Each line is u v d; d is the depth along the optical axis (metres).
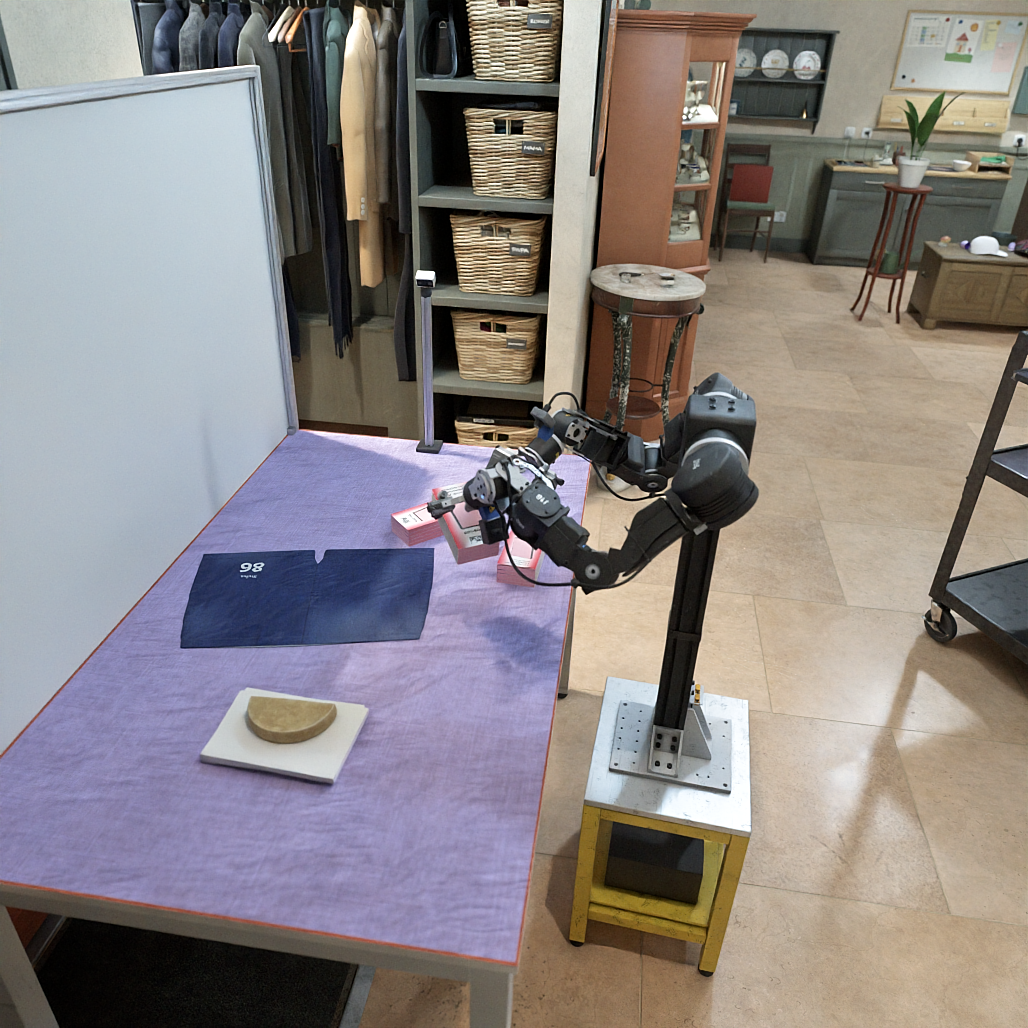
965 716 2.520
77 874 1.091
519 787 1.235
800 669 2.683
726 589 3.051
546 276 3.498
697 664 2.689
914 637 2.842
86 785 1.215
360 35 2.936
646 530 1.259
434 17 2.793
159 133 1.510
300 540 1.793
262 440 2.085
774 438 4.182
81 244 1.327
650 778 1.668
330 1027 1.691
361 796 1.213
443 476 2.061
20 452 1.237
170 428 1.648
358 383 3.898
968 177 6.730
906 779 2.303
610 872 1.797
